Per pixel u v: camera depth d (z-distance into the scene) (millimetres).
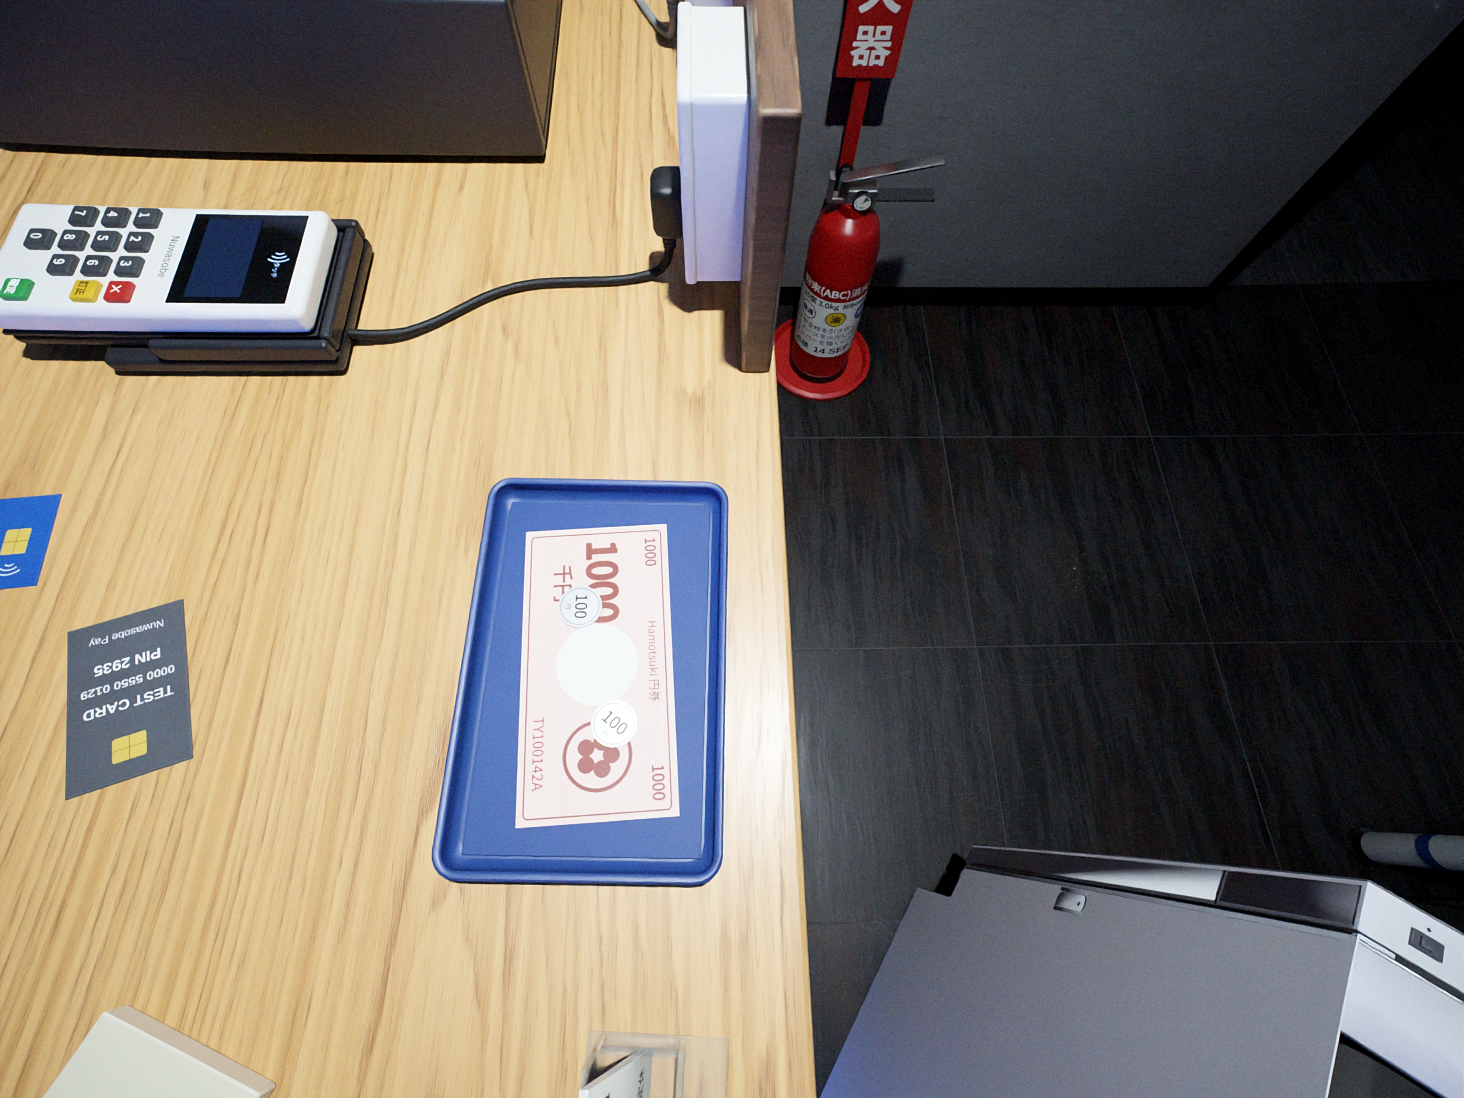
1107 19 1029
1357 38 1074
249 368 410
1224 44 1069
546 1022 297
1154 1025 492
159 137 468
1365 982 388
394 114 453
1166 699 1257
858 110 1093
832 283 1222
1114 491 1417
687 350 432
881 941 1101
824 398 1470
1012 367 1528
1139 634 1303
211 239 400
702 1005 301
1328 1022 382
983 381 1513
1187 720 1244
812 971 1084
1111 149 1225
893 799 1183
